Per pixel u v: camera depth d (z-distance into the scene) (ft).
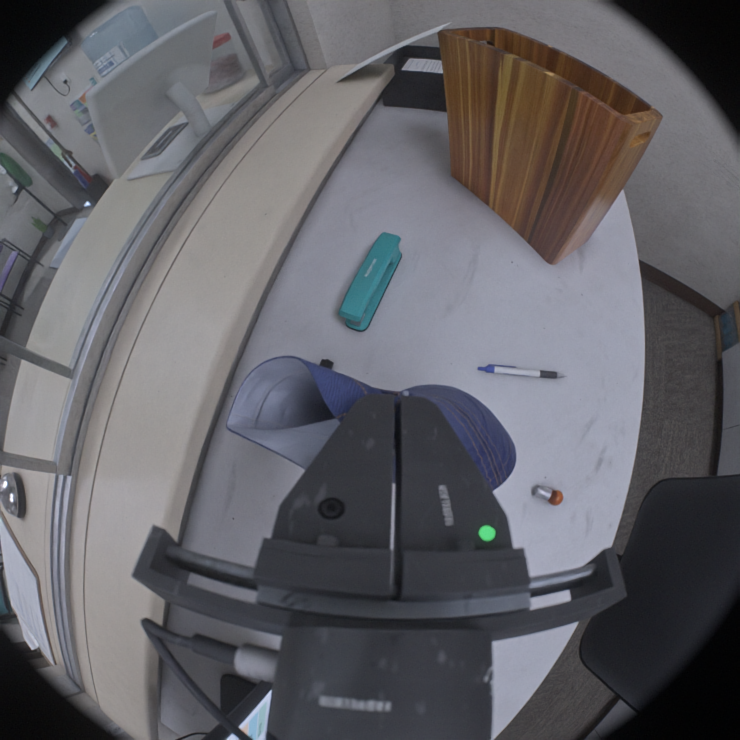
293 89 1.409
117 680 0.605
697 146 1.334
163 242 1.134
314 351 1.647
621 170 0.864
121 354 1.019
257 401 0.630
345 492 0.321
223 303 0.984
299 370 0.603
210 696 1.108
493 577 0.219
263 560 0.233
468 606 0.218
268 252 1.027
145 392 0.948
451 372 1.503
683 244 2.699
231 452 1.568
